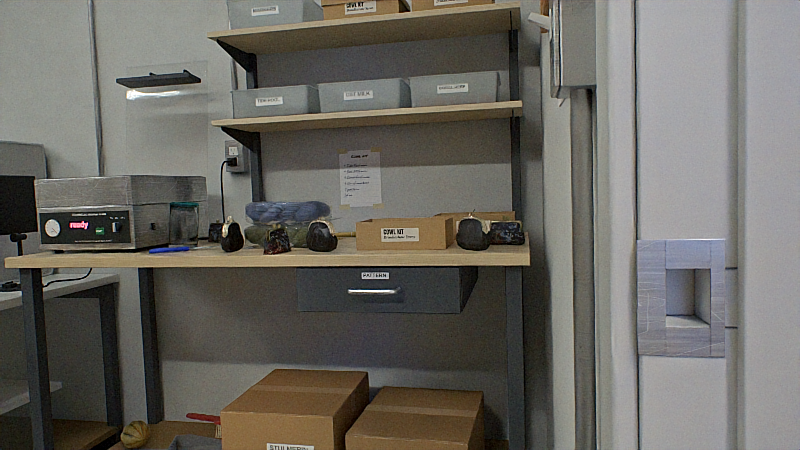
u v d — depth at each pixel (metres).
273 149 2.181
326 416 1.641
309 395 1.809
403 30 1.890
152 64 2.262
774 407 0.306
